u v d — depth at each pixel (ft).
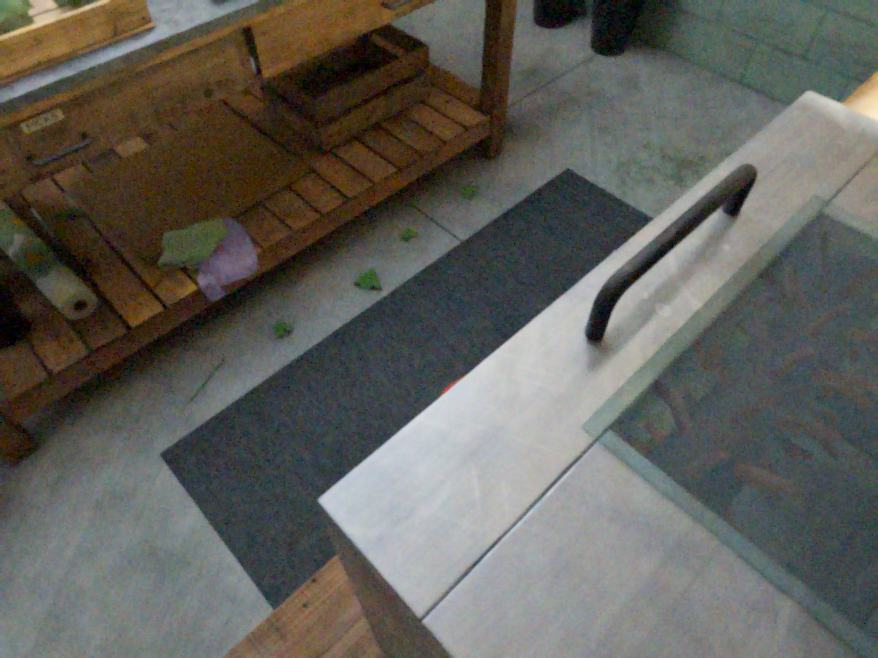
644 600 0.805
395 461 0.925
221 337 6.202
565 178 7.665
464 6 10.407
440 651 0.787
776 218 1.244
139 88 4.176
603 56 9.428
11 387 5.010
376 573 0.843
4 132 3.757
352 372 5.922
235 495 5.178
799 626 0.786
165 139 6.896
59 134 3.988
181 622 4.599
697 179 7.667
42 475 5.310
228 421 5.603
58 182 6.565
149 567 4.841
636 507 0.881
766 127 1.430
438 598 0.808
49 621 4.605
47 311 5.491
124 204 6.241
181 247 5.828
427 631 0.787
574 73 9.140
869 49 7.548
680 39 9.235
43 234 6.083
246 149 6.787
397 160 6.773
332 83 7.649
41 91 3.705
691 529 0.862
